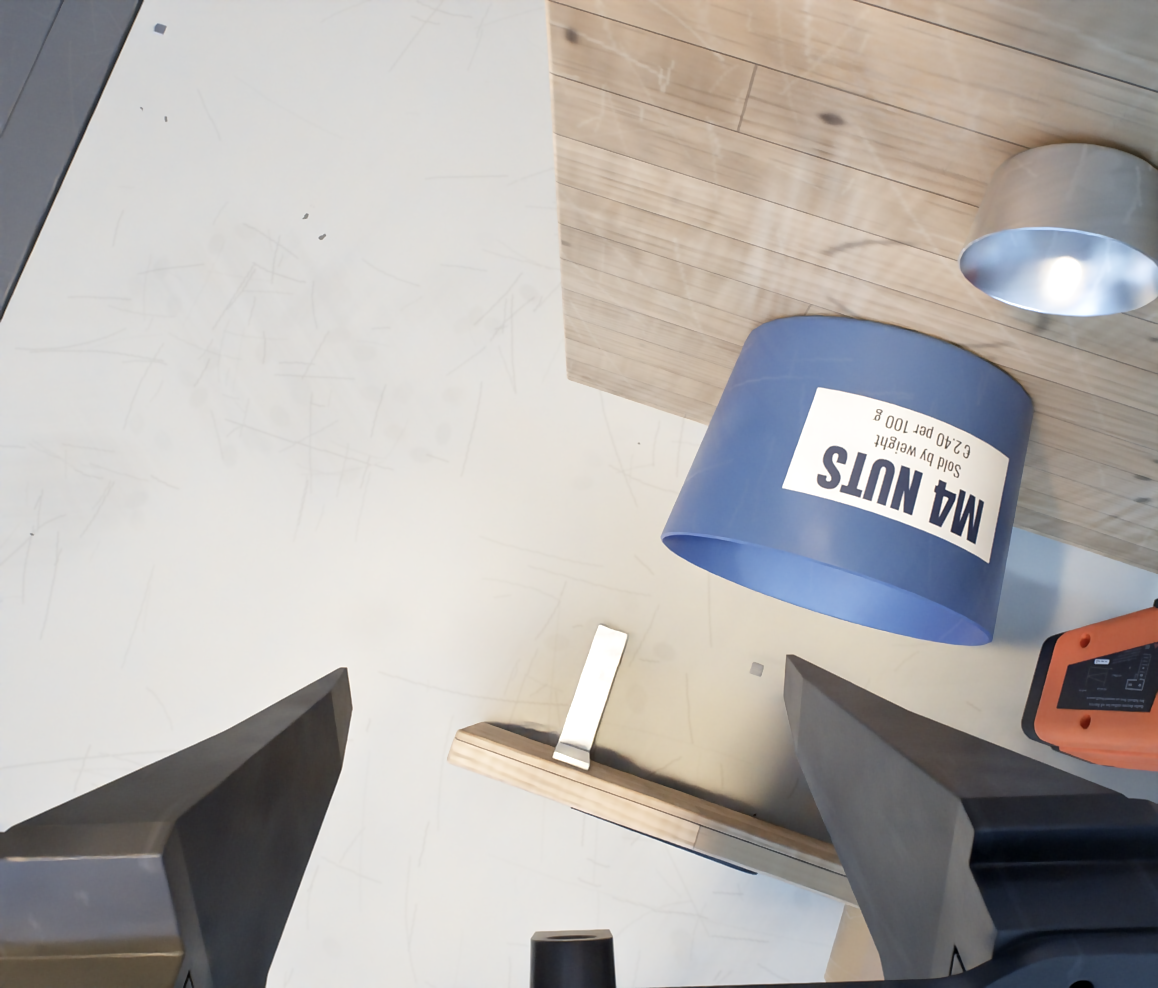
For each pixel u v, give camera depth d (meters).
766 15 0.299
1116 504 0.599
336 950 0.686
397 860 0.695
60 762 0.706
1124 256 0.328
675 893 0.691
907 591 0.439
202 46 0.788
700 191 0.410
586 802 0.573
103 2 0.793
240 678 0.714
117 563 0.727
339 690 0.215
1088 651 0.393
